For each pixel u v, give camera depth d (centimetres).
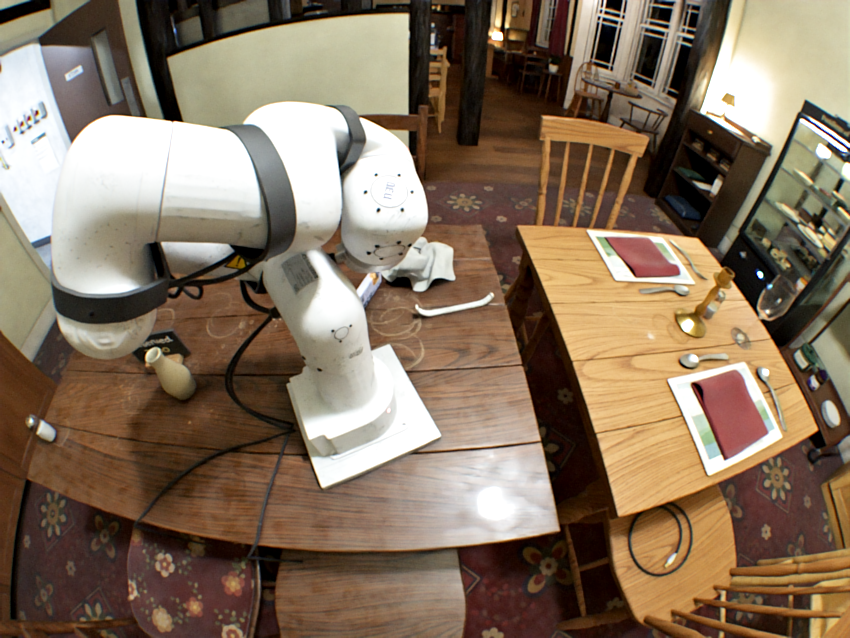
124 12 101.1
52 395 108.2
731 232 207.7
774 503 94.9
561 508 68.5
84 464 40.3
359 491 45.2
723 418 50.9
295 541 39.5
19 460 75.5
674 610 47.3
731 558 53.3
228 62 159.0
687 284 77.2
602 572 90.3
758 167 160.9
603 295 72.9
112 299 14.3
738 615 66.2
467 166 278.1
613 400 55.5
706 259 86.5
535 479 46.8
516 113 413.5
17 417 80.5
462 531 41.9
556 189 259.1
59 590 55.7
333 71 179.5
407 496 45.1
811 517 84.0
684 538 59.8
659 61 295.3
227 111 186.7
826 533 74.9
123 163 11.5
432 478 47.0
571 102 412.4
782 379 57.2
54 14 67.8
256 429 50.3
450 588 57.0
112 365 55.4
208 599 49.1
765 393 55.0
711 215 198.6
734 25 127.6
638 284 76.2
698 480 44.5
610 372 59.4
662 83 303.6
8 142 119.0
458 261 78.3
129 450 44.3
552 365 148.0
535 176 272.8
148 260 19.2
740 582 57.6
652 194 267.2
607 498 46.0
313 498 44.0
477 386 57.3
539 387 140.6
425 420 51.2
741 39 132.0
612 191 267.9
